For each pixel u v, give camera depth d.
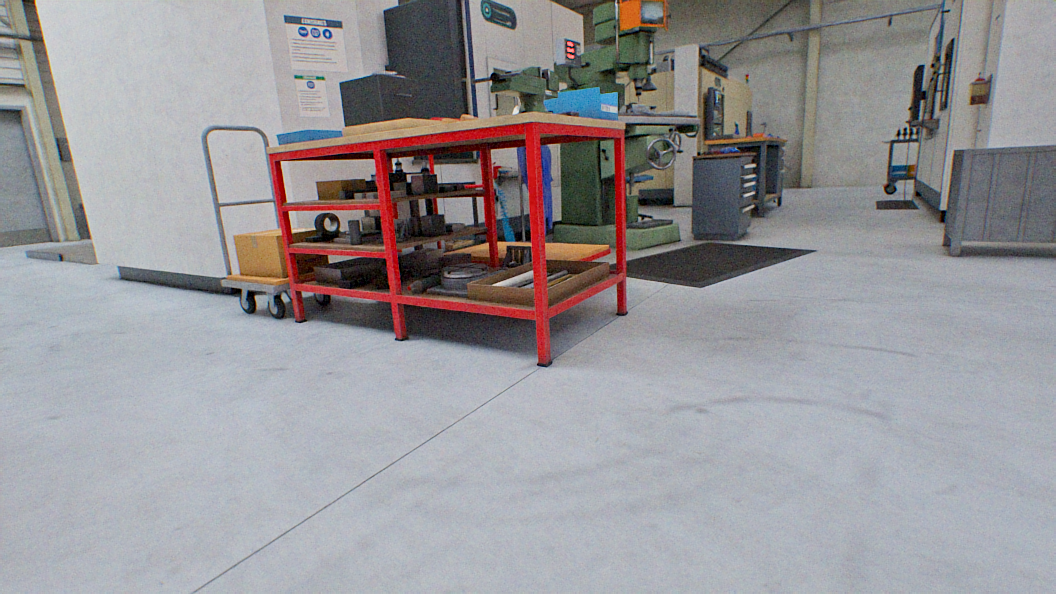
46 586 0.931
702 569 0.888
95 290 3.883
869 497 1.045
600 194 4.601
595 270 2.228
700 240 4.561
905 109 10.026
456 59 3.178
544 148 4.148
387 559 0.956
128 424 1.578
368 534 1.026
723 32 11.435
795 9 10.625
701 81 7.798
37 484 1.270
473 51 4.212
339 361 2.029
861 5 10.031
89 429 1.558
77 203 8.670
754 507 1.038
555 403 1.555
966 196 3.169
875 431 1.291
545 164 4.160
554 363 1.876
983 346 1.791
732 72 11.517
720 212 4.416
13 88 7.895
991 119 3.967
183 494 1.196
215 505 1.148
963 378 1.554
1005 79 3.873
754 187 6.454
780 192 7.081
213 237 3.216
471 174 4.312
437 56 3.200
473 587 0.879
